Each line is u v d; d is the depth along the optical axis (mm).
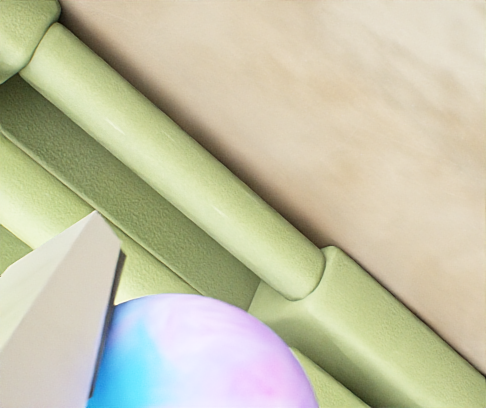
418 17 352
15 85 434
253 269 443
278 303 460
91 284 125
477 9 340
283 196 451
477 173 399
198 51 401
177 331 127
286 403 127
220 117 426
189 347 125
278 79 398
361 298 460
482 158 392
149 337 126
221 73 406
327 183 434
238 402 123
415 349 474
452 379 484
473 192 408
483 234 425
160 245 460
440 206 421
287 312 454
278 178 443
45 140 437
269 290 472
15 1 388
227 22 384
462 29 349
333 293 451
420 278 462
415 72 371
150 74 420
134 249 397
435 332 489
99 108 402
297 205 452
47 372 104
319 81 391
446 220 426
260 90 406
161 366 123
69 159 442
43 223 377
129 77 426
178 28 395
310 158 426
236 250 436
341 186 433
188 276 465
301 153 426
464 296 461
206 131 436
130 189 457
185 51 403
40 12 394
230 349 126
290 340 468
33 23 391
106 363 125
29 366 101
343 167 423
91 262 129
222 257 479
